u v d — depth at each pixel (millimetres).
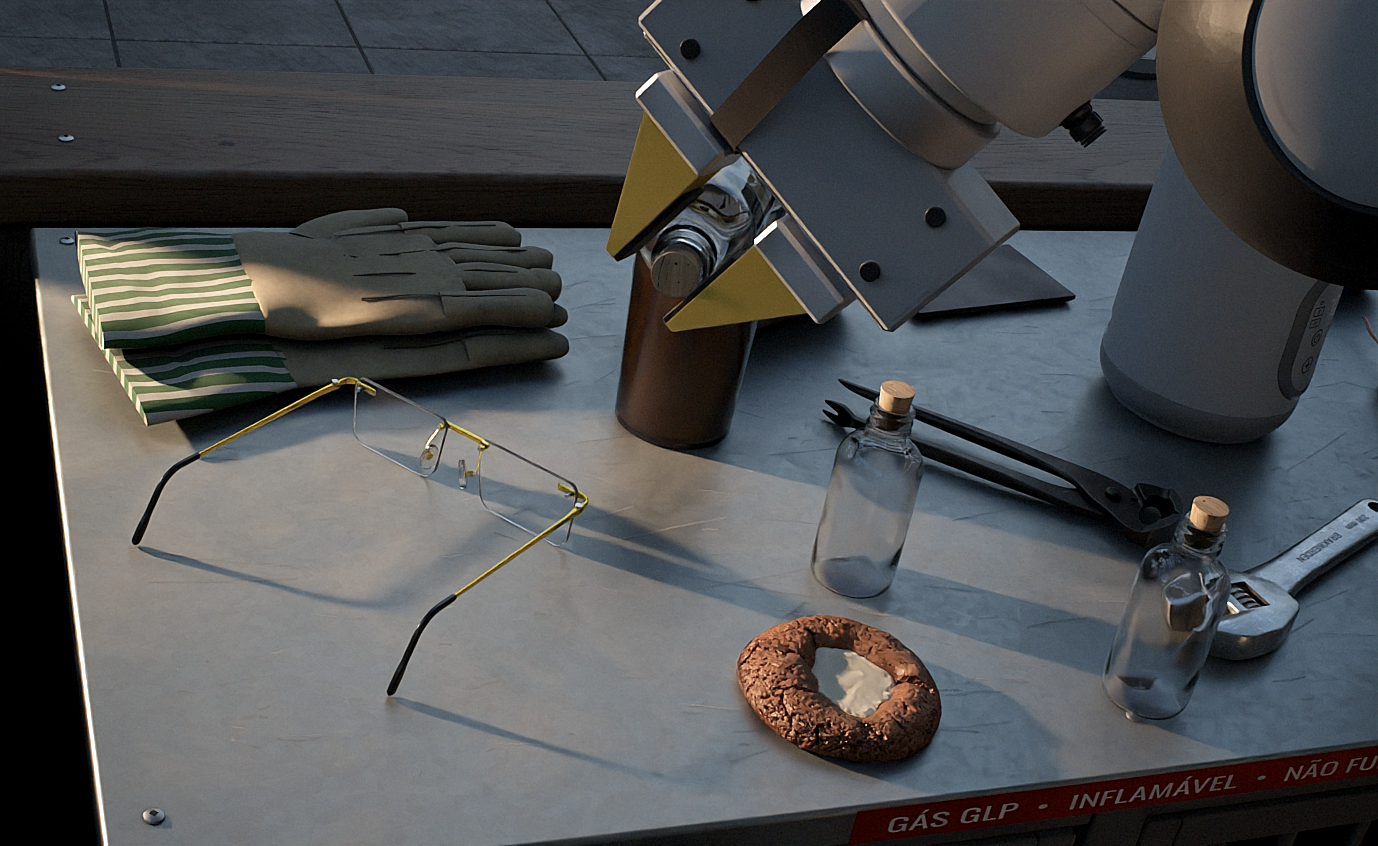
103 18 3930
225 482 865
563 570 851
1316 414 1106
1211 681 860
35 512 1192
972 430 996
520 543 863
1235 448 1053
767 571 876
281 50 3940
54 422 883
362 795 708
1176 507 958
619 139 1228
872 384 1046
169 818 680
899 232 554
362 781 714
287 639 777
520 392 976
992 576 904
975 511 951
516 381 985
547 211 1174
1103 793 793
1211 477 1021
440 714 754
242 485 865
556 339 996
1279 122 396
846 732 768
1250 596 901
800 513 923
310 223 1025
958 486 969
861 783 761
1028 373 1088
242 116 1162
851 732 768
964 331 1120
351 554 834
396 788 714
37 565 1213
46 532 1108
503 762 736
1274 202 409
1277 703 854
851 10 523
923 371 1069
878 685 800
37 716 1276
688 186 582
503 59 4101
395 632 793
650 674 798
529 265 1041
